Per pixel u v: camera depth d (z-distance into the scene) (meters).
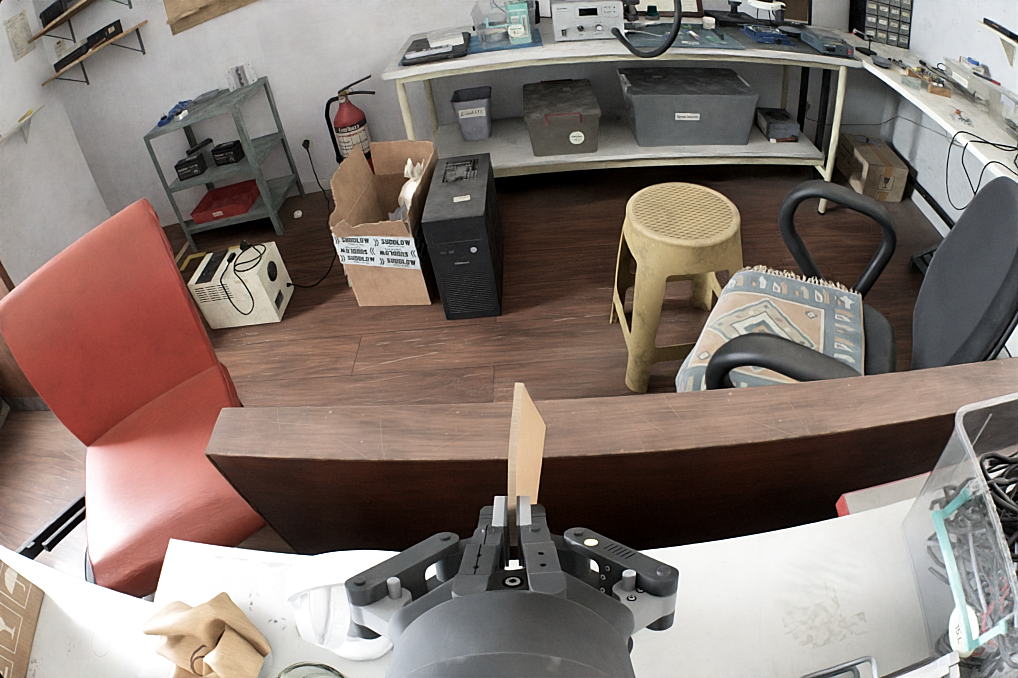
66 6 1.600
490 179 1.855
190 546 0.559
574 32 1.735
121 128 2.383
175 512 0.887
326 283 2.168
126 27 1.955
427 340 1.859
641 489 0.597
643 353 1.498
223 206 2.563
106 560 0.812
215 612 0.442
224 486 0.932
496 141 2.262
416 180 1.969
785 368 0.742
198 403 1.117
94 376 1.025
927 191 2.019
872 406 0.528
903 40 1.807
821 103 1.959
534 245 2.165
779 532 0.499
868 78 2.143
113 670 0.441
